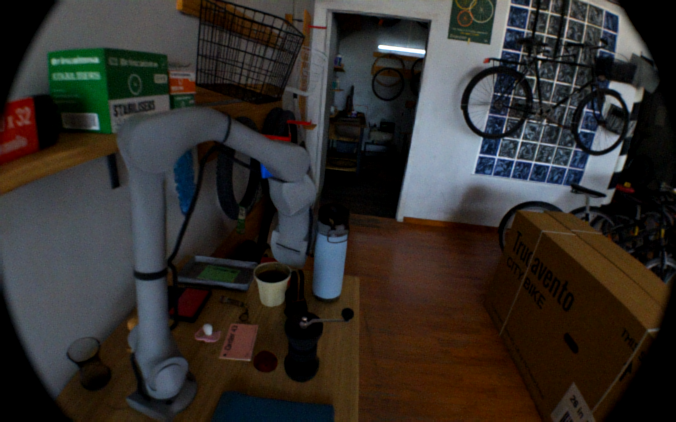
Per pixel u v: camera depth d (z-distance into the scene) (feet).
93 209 1.813
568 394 3.843
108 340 1.925
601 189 10.171
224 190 3.387
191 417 1.541
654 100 17.199
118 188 2.032
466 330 6.215
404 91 20.321
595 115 8.474
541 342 4.733
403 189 10.712
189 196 2.656
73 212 1.650
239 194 4.543
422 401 4.614
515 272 5.877
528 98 8.335
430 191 10.708
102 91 1.257
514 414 4.399
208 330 2.036
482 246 9.930
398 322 6.305
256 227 5.417
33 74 1.230
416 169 10.455
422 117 9.808
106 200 1.925
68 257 1.633
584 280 4.002
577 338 3.936
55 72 1.218
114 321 2.079
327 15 9.033
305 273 2.955
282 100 6.226
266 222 5.525
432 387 4.872
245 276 2.795
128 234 2.189
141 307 1.362
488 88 9.312
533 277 5.259
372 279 7.660
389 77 20.065
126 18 1.828
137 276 1.308
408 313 6.593
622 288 3.559
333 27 10.296
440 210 10.943
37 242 1.402
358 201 12.765
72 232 1.654
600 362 3.401
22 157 0.898
